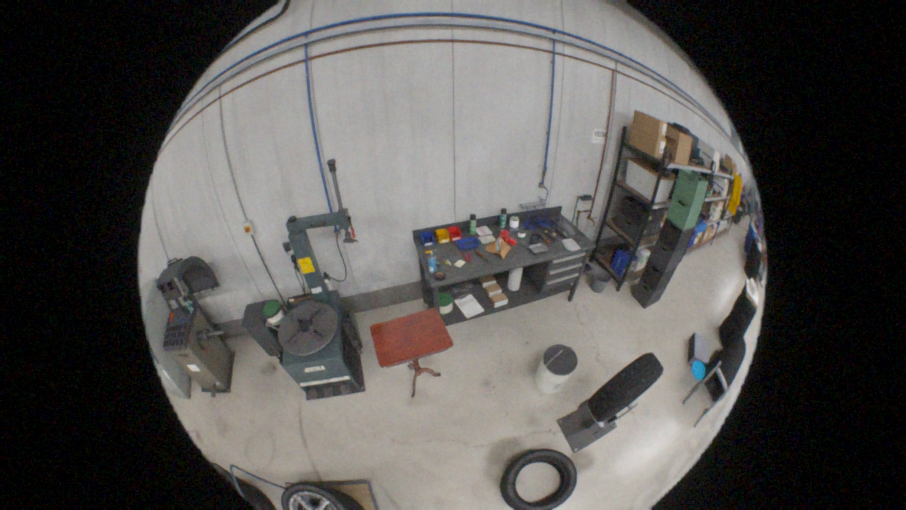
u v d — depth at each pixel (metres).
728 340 2.051
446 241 2.790
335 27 1.385
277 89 1.547
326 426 2.129
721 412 1.502
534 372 2.614
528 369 2.646
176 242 1.804
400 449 2.023
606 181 3.207
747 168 5.508
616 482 1.531
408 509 1.564
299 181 2.116
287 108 1.691
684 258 3.974
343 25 1.398
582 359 2.681
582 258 2.881
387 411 2.314
